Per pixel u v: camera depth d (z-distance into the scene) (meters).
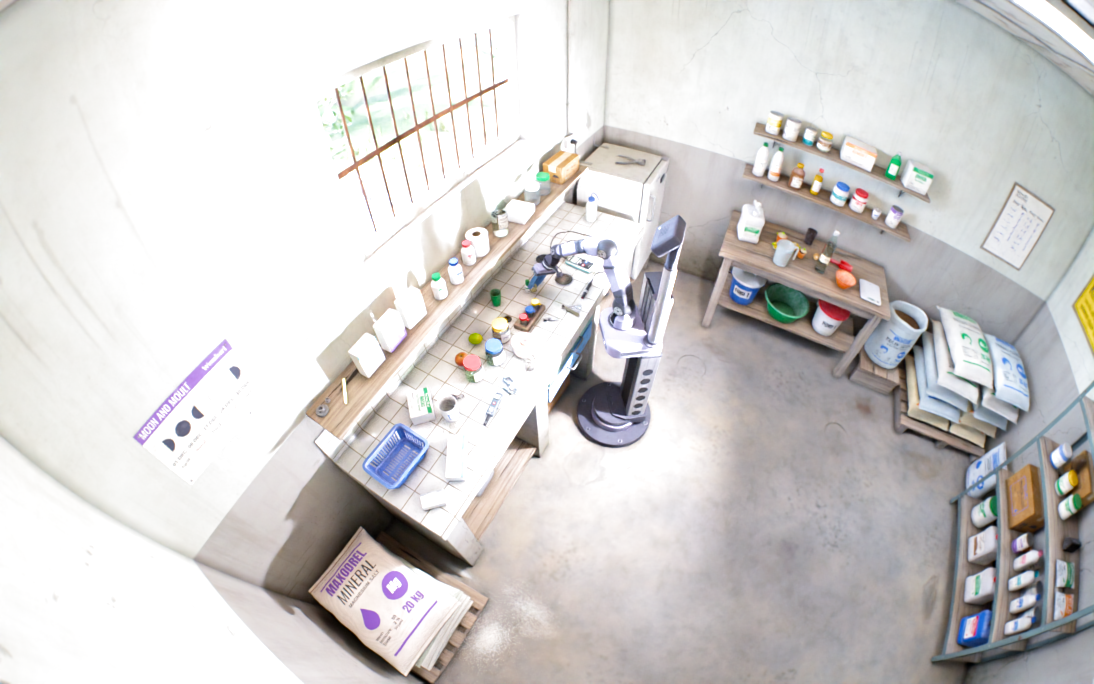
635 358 2.299
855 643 1.635
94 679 0.213
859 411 2.707
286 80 0.922
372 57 1.146
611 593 2.035
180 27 0.576
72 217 0.518
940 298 2.509
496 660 1.788
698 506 2.351
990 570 1.396
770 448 2.575
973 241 2.084
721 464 2.526
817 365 3.011
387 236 1.619
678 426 2.725
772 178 2.605
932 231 2.262
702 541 2.204
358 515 1.960
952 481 2.206
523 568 2.141
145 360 0.802
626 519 2.323
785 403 2.800
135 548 0.717
